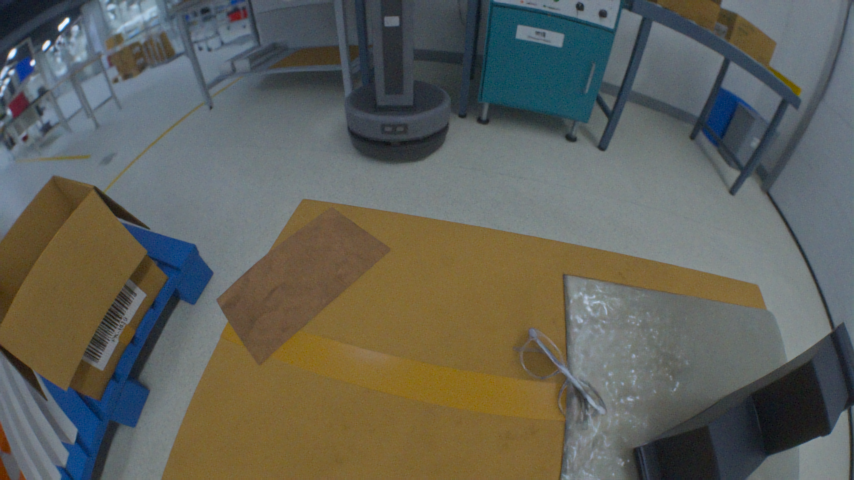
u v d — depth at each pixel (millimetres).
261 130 1440
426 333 373
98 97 3257
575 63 1037
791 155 939
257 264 438
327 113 1524
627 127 1555
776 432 118
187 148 1388
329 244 465
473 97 1657
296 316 384
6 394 278
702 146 1550
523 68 1128
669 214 1042
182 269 698
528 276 428
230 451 264
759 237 965
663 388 300
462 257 450
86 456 315
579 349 351
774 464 159
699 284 405
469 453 278
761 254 889
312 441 284
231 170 1211
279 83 1922
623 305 390
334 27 2031
